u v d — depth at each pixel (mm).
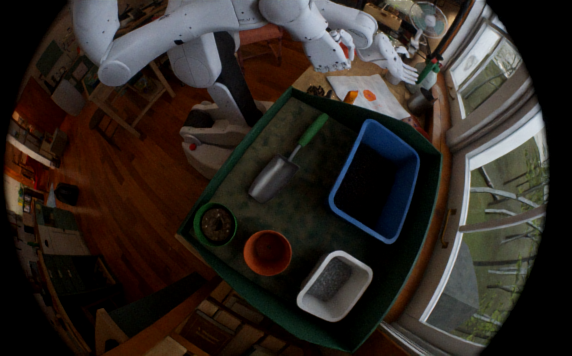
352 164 413
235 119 677
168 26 168
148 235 1103
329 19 284
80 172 1247
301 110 478
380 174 406
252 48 1707
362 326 215
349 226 387
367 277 278
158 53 215
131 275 979
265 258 363
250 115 706
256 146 443
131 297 905
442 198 331
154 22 158
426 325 151
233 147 991
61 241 584
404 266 241
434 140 384
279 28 1117
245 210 397
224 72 453
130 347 70
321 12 275
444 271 215
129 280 960
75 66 1145
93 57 117
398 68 379
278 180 415
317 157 436
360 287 275
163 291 605
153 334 127
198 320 320
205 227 319
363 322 223
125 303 869
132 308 351
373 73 552
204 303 361
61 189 832
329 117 472
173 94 1465
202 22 186
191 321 317
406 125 314
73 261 561
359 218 389
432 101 410
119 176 1241
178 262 1057
